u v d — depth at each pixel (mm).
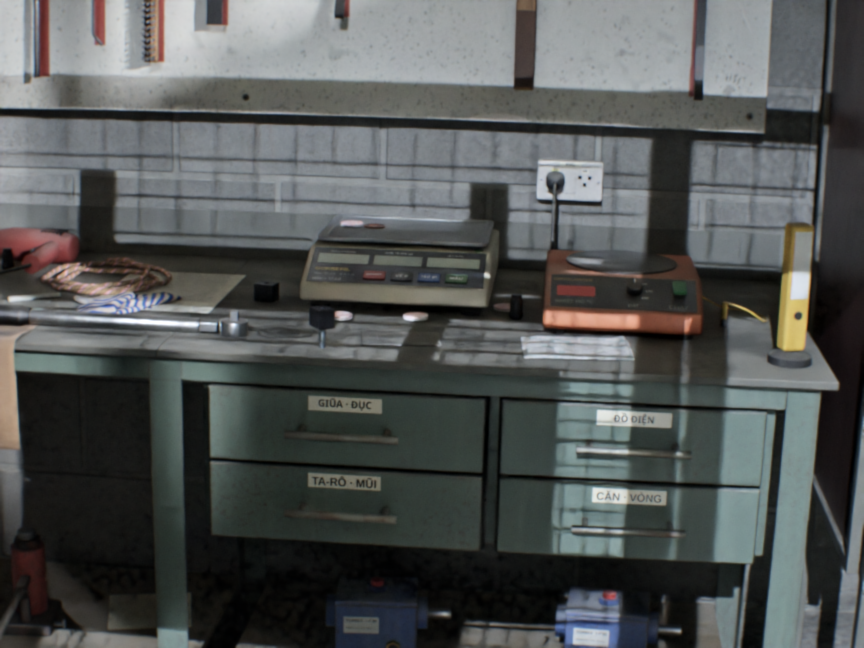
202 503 3037
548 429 2239
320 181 2869
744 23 2672
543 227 2840
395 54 2736
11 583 2951
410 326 2414
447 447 2258
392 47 2733
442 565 3022
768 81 2754
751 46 2680
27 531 2748
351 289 2484
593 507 2261
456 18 2712
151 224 2900
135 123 2868
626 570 2994
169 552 2337
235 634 3097
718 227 2824
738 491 2238
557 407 2230
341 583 2633
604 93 2722
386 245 2595
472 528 2285
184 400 2987
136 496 3043
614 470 2245
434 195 2852
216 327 2320
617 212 2833
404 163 2843
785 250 2219
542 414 2234
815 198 2799
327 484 2287
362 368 2243
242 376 2261
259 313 2470
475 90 2739
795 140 2774
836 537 2362
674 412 2218
